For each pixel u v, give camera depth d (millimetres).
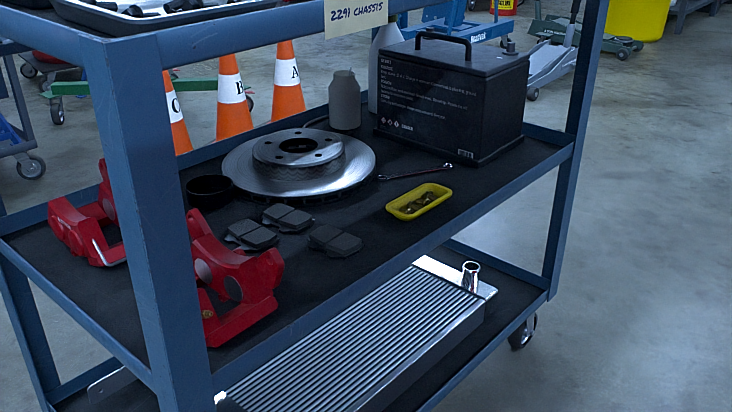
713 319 1633
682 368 1473
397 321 1277
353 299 832
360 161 1172
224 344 760
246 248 942
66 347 1537
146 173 527
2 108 3067
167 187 547
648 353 1519
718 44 4184
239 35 557
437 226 1010
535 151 1278
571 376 1450
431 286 1384
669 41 4256
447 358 1263
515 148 1291
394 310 1309
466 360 1258
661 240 1980
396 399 1165
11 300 996
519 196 2245
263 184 1094
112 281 875
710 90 3317
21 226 1006
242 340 766
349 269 902
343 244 936
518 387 1419
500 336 1288
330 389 1111
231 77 2442
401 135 1307
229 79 2442
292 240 972
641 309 1670
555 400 1384
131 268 591
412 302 1333
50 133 2778
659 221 2086
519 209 2160
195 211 850
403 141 1302
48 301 1701
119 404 1155
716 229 2040
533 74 3258
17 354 1515
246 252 941
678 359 1500
